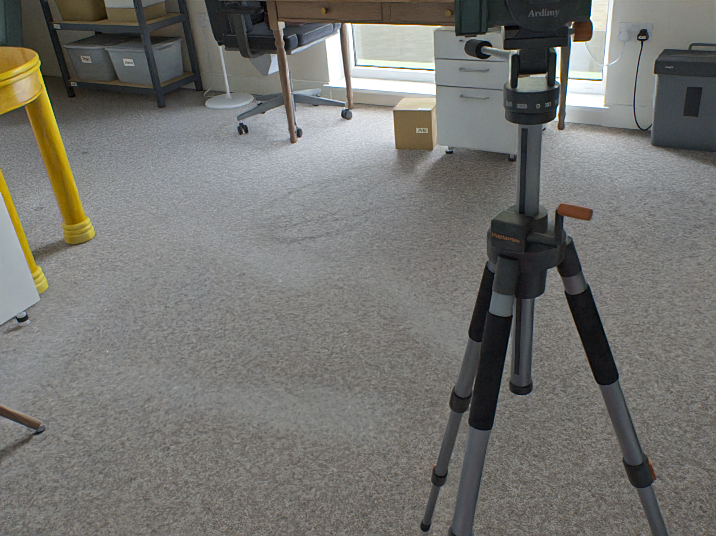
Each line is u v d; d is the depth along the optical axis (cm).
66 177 272.0
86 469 172.7
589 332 83.0
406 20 298.6
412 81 409.6
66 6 453.3
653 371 185.6
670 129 311.0
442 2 286.7
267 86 444.0
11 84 228.7
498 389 80.3
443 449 121.2
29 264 245.9
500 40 290.0
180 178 336.1
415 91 391.6
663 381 181.9
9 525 159.5
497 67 296.2
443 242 257.5
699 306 209.0
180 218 296.3
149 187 329.6
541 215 76.6
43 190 338.3
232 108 429.5
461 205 283.2
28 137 414.8
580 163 309.3
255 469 167.7
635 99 334.4
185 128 403.1
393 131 367.3
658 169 296.5
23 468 175.0
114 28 432.3
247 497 160.4
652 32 316.8
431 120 331.0
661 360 189.2
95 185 338.0
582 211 69.1
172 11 457.0
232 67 453.3
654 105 310.0
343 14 312.7
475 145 319.0
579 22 66.5
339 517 153.2
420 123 333.5
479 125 313.2
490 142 314.4
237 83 455.6
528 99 68.8
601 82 357.2
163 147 377.6
